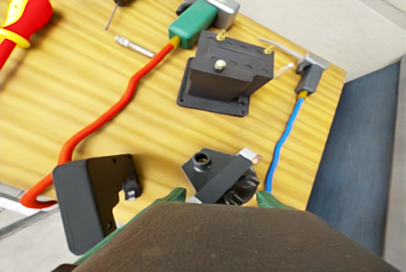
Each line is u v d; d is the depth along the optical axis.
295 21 0.263
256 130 0.216
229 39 0.154
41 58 0.174
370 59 0.274
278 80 0.255
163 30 0.227
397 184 0.154
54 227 0.715
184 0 0.231
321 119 0.253
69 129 0.160
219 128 0.203
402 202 0.144
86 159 0.078
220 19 0.237
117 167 0.113
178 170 0.175
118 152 0.165
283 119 0.234
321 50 0.292
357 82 0.303
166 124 0.187
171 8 0.243
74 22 0.196
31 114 0.156
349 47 0.269
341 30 0.249
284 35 0.292
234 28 0.265
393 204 0.148
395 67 0.252
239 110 0.210
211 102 0.203
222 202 0.122
